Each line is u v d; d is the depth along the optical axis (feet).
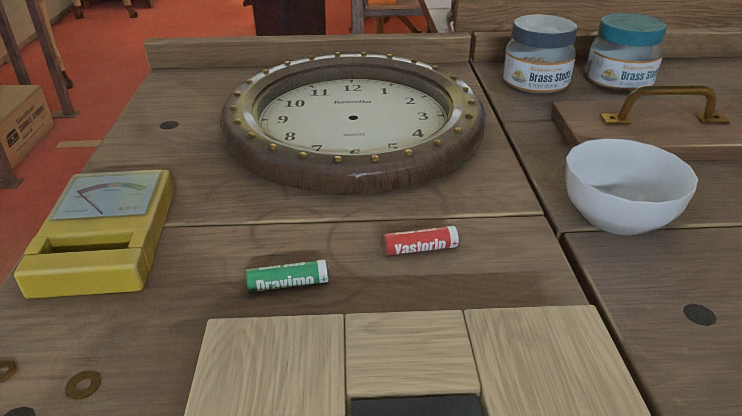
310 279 1.138
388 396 0.839
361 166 1.390
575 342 0.909
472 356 0.889
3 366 0.995
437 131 1.563
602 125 1.624
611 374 0.858
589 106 1.725
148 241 1.196
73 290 1.124
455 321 0.946
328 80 1.935
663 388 0.956
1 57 8.862
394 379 0.852
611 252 1.244
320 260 1.158
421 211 1.370
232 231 1.309
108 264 1.107
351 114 1.736
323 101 1.808
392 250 1.213
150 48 2.057
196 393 0.833
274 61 2.107
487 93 1.931
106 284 1.124
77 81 8.590
